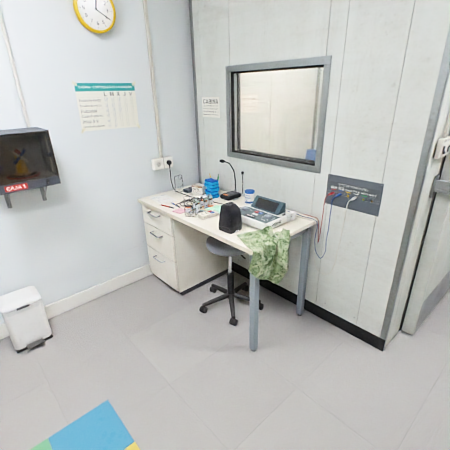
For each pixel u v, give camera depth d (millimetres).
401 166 1566
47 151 1785
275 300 2444
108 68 2118
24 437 1523
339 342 2027
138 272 2735
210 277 2699
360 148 1691
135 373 1850
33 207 2051
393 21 1417
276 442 1469
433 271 1906
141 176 2508
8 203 1946
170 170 2674
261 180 2288
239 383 1767
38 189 2041
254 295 1794
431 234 1792
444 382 1736
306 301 2297
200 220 2031
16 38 1754
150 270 2816
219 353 1971
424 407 1606
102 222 2398
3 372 1884
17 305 1933
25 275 2136
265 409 1620
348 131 1712
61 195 2146
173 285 2493
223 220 1829
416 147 1493
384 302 1846
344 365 1860
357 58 1573
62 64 1935
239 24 2039
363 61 1557
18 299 1978
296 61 1811
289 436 1492
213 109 2446
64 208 2183
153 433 1523
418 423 1531
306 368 1848
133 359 1947
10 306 1920
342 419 1560
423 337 2046
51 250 2204
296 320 2229
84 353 2003
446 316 2223
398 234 1673
